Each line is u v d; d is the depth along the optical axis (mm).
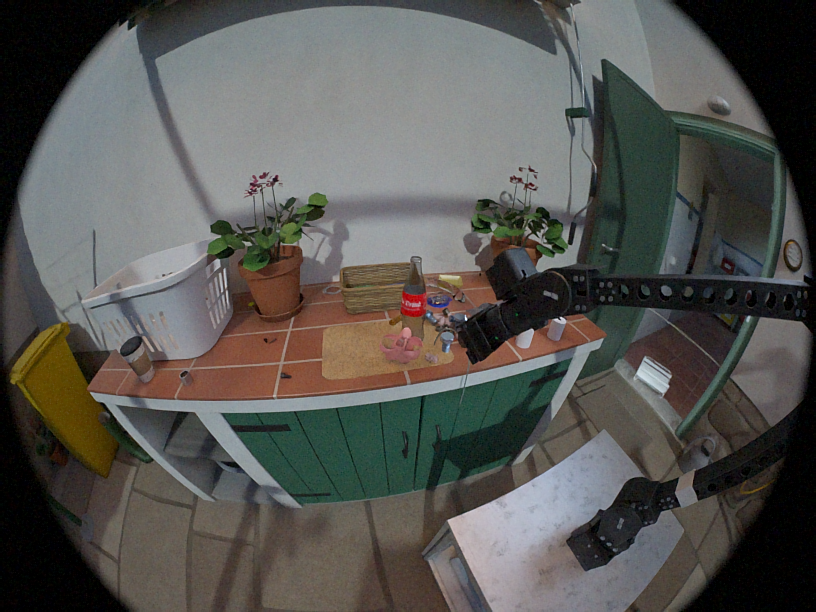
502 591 206
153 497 603
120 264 603
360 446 644
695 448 642
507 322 363
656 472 766
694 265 2258
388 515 873
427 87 645
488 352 390
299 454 615
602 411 1278
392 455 706
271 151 648
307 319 703
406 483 859
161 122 421
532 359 586
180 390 414
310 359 556
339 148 706
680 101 478
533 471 1022
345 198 799
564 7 376
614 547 168
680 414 1049
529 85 670
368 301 710
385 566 654
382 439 647
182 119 459
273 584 488
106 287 405
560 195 960
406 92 644
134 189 499
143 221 580
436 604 493
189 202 631
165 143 476
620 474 349
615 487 326
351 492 818
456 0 422
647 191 874
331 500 839
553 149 838
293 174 711
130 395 354
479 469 968
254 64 451
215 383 455
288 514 813
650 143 719
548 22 468
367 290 684
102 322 342
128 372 412
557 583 190
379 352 582
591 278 238
